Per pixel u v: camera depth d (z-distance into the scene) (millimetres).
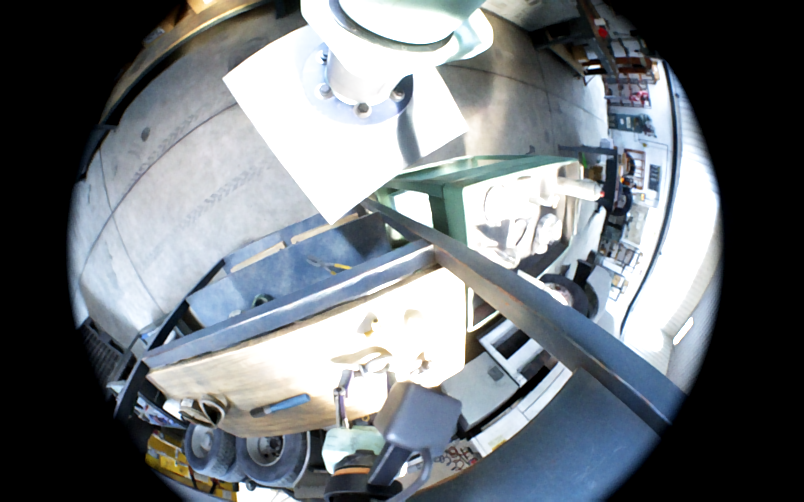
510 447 68
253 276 537
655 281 2310
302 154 241
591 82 1609
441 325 397
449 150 1170
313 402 360
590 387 72
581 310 1454
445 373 524
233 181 759
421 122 286
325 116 199
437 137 307
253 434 351
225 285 500
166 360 179
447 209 383
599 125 2171
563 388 87
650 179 1952
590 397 65
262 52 140
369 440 79
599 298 1381
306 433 1158
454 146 1171
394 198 901
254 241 926
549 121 1439
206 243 788
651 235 2395
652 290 2439
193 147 563
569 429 55
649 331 2192
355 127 224
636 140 1916
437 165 1016
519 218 486
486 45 103
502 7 544
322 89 171
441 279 340
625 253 3542
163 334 263
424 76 250
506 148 1341
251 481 659
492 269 227
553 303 147
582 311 1435
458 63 914
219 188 732
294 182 909
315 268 618
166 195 557
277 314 268
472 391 1255
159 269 637
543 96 1281
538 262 643
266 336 265
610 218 3892
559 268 2875
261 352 257
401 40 80
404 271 329
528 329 161
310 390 337
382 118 224
